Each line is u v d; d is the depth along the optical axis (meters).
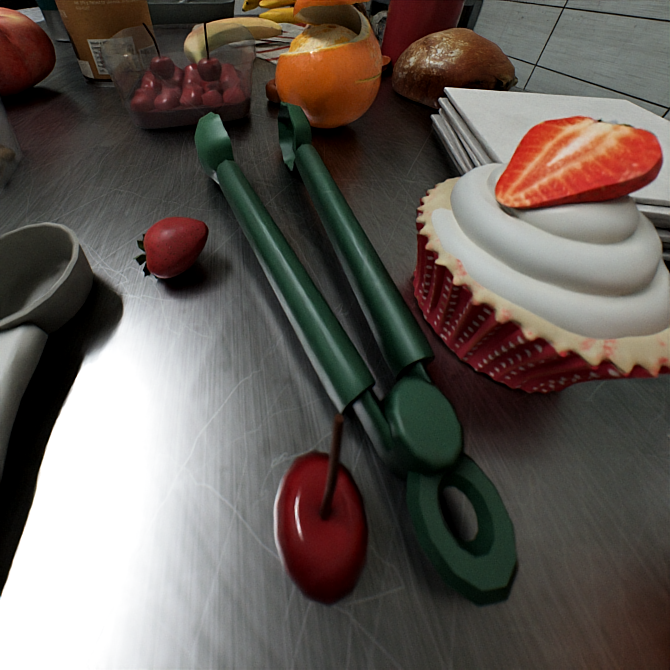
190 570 0.064
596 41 0.684
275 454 0.079
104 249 0.135
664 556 0.065
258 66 0.377
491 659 0.056
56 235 0.113
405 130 0.233
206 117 0.163
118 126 0.237
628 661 0.055
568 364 0.070
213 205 0.160
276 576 0.063
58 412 0.086
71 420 0.085
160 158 0.198
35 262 0.118
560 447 0.080
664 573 0.064
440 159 0.198
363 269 0.101
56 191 0.169
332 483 0.051
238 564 0.064
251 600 0.061
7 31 0.262
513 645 0.057
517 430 0.083
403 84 0.277
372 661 0.055
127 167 0.190
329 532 0.057
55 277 0.118
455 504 0.072
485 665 0.055
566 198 0.071
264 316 0.110
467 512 0.071
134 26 0.298
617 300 0.067
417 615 0.059
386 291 0.093
